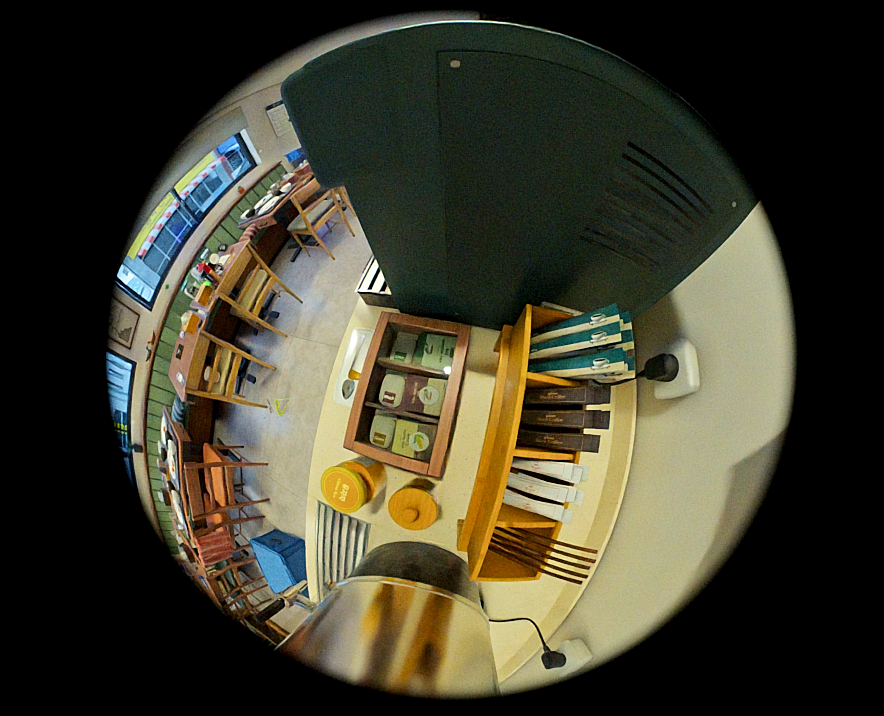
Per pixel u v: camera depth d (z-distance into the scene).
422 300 0.350
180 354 0.599
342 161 0.116
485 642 0.069
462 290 0.296
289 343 1.396
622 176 0.081
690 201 0.056
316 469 0.327
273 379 1.303
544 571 0.128
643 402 0.281
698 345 0.163
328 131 0.082
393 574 0.169
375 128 0.088
